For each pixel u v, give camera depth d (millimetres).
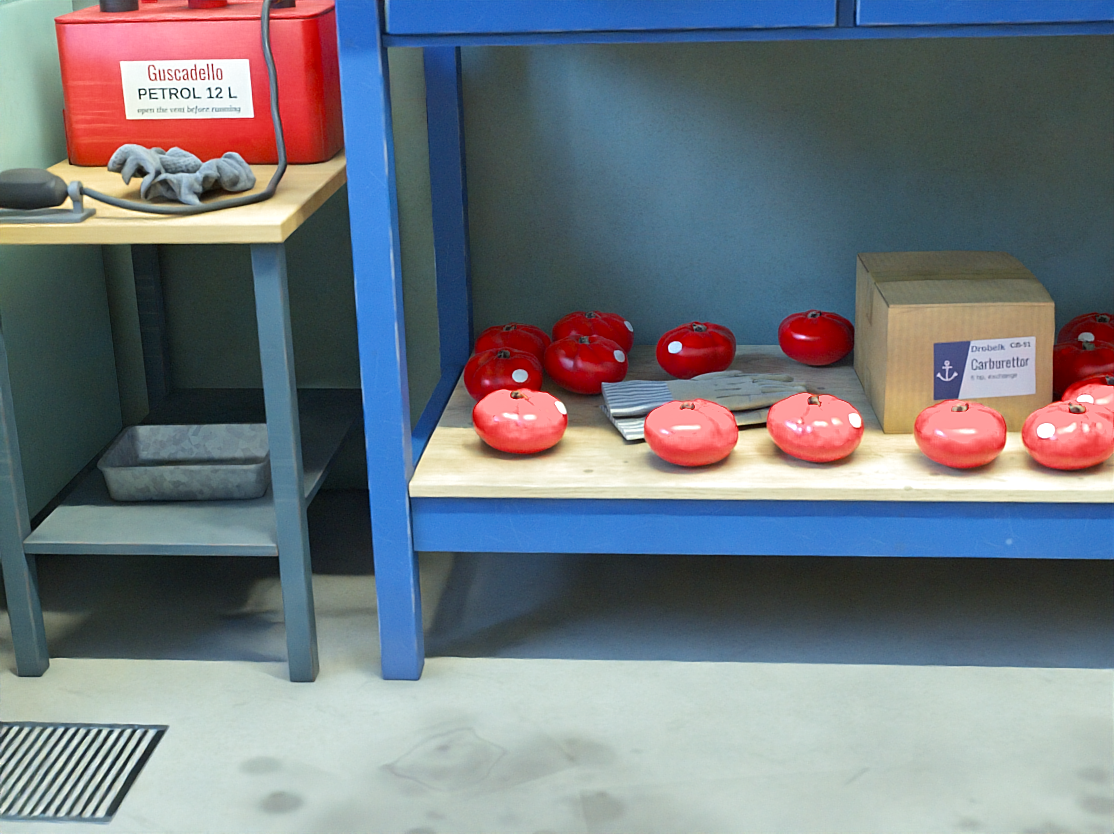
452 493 1906
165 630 2134
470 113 2370
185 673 2023
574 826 1689
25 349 2120
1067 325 2214
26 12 2119
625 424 2029
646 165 2371
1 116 2047
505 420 1946
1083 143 2305
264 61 2064
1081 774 1753
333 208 2434
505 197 2405
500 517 1919
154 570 2310
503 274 2442
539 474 1923
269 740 1867
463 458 1979
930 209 2354
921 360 1981
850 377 2223
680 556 2303
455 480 1913
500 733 1867
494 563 2299
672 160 2365
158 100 2091
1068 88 2283
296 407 1901
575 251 2421
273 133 2092
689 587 2209
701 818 1696
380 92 1763
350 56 1753
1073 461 1852
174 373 2541
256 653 2067
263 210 1855
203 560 2337
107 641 2109
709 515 1894
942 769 1770
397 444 1891
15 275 2089
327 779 1786
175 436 2189
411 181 2410
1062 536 1863
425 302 2467
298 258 2463
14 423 1943
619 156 2370
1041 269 2367
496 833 1681
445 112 2267
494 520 1921
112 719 1922
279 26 2048
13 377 2084
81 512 2046
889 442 1988
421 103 2372
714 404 1935
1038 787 1732
